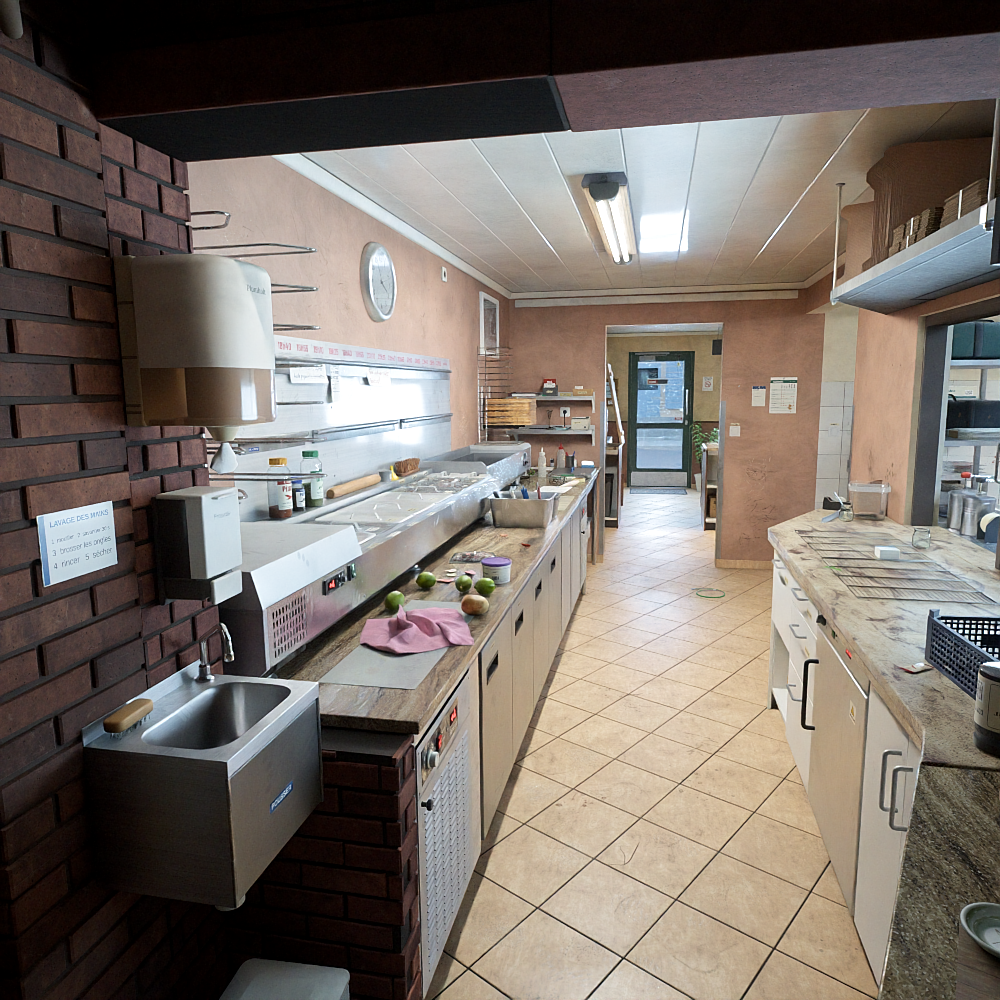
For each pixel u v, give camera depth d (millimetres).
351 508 2821
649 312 6128
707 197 3211
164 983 1378
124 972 1268
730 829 2576
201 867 1149
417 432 3993
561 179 2913
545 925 2124
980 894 949
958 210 1893
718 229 3865
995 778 1228
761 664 4105
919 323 3330
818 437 5999
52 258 1086
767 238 4111
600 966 1971
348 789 1465
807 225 3788
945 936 877
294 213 2605
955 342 3447
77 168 1139
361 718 1527
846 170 2829
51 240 1094
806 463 6048
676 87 1060
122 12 1135
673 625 4793
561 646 4422
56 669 1108
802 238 4119
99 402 1182
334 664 1820
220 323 1198
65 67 1101
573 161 2686
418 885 1608
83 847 1178
